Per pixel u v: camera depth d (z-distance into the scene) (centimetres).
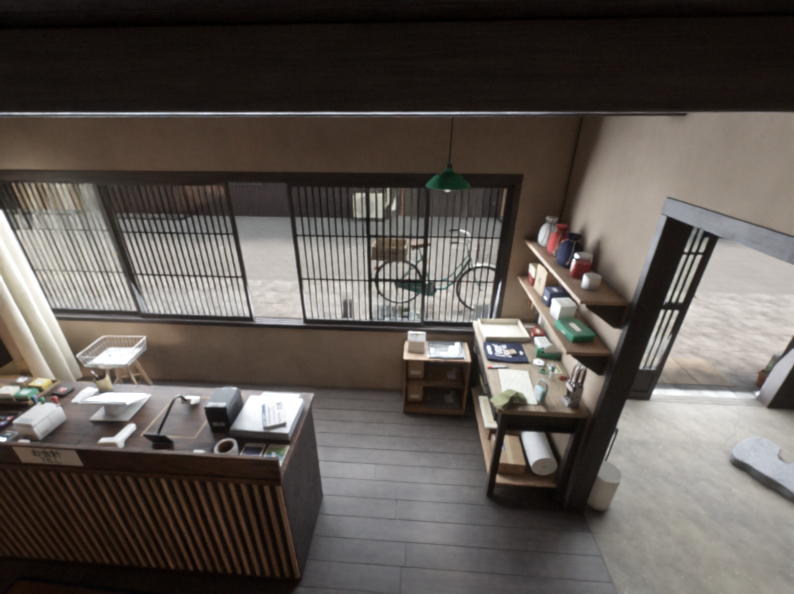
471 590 198.5
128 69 62.3
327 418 312.5
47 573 206.0
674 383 352.8
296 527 189.9
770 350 403.6
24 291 275.3
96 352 347.8
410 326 313.5
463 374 313.9
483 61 58.3
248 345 331.5
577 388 205.8
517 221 263.7
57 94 64.9
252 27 58.4
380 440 291.0
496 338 272.8
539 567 208.7
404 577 204.2
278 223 898.7
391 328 311.9
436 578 203.7
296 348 329.3
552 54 57.3
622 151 184.8
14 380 212.2
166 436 173.1
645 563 210.5
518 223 264.3
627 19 54.7
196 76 62.1
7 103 66.2
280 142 250.3
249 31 58.6
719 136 125.7
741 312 482.7
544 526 229.6
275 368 341.6
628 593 197.2
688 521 232.4
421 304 302.9
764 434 296.3
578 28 55.6
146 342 338.1
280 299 518.3
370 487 254.0
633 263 172.6
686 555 214.3
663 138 154.3
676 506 241.4
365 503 243.4
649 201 162.3
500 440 222.9
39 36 61.0
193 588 199.4
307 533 211.7
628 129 180.2
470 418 312.3
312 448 216.9
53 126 255.9
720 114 125.6
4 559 212.6
